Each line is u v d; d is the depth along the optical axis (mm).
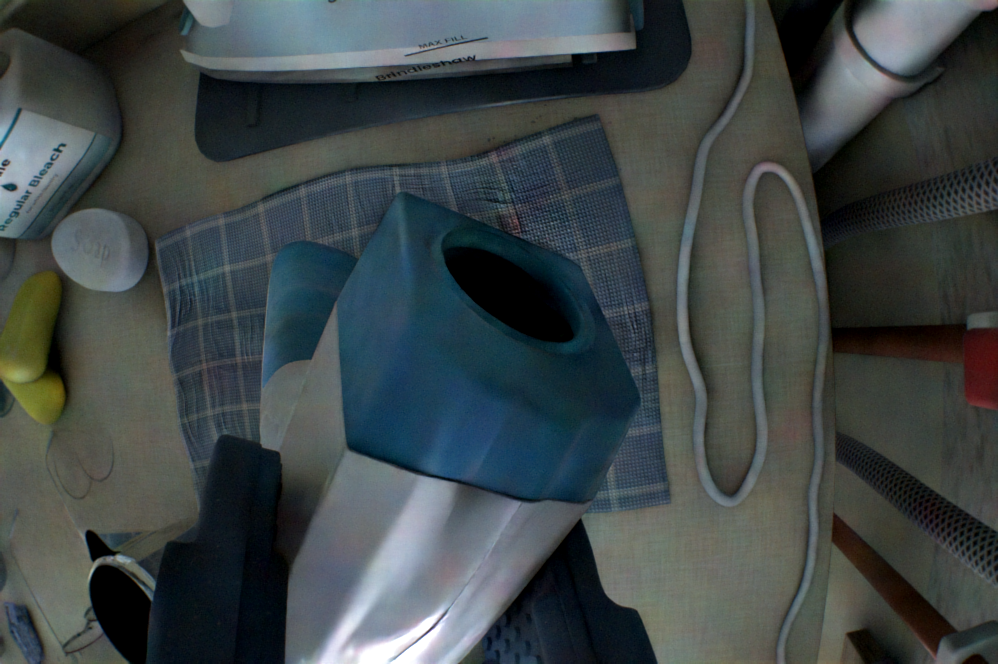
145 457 351
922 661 219
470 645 91
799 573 263
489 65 281
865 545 292
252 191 329
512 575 81
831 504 260
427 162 303
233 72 316
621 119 283
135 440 353
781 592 265
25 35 263
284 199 321
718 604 273
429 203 90
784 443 267
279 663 59
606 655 77
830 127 274
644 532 282
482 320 73
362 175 311
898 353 241
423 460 67
